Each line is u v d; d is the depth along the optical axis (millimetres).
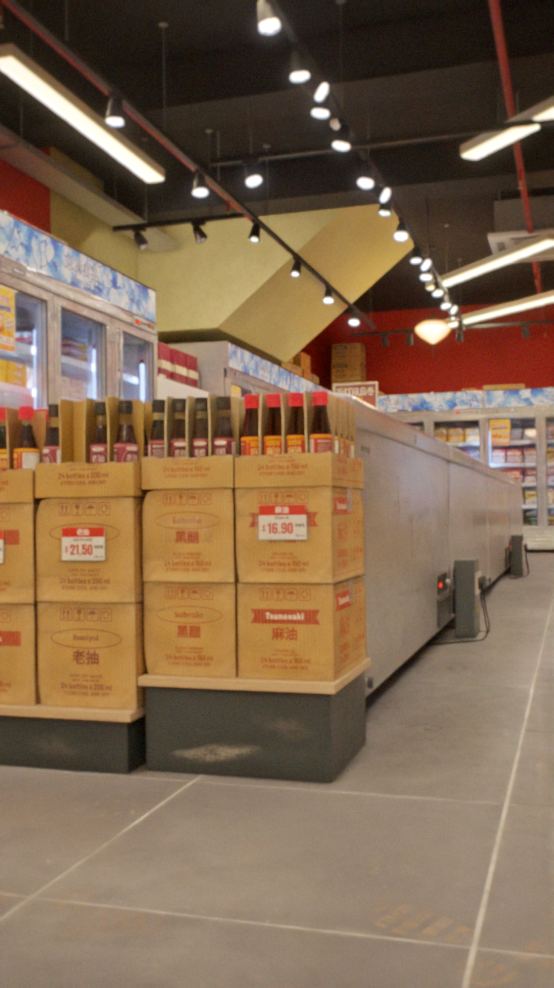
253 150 7389
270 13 3881
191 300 8476
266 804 1818
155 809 1795
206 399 2076
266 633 2014
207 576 2050
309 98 5754
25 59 4754
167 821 1725
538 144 7049
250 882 1435
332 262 8937
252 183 5792
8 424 2151
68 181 6544
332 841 1609
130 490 2063
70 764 2076
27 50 5748
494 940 1231
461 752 2188
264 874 1466
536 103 6593
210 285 8427
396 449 2981
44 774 2047
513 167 7098
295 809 1785
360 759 2138
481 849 1562
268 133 7060
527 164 7069
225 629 2038
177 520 2068
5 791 1924
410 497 3222
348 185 7449
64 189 6704
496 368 12996
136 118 5666
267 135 7098
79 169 7647
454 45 5369
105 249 8055
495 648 3813
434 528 3765
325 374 13668
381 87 5616
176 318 8514
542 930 1258
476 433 12370
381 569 2718
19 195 6391
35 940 1248
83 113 5317
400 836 1629
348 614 2103
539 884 1413
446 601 3992
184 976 1146
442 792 1880
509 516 8184
